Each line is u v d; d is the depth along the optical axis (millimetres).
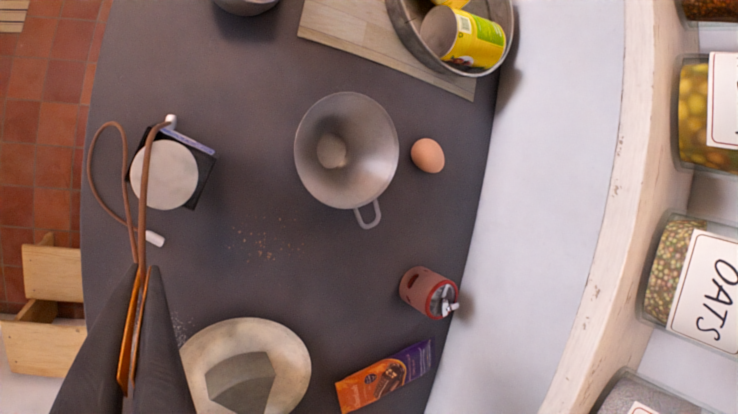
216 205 351
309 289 433
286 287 416
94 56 836
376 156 392
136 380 104
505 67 519
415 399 602
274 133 365
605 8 350
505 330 495
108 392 93
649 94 144
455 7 390
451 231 540
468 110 504
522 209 487
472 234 570
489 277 535
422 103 457
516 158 500
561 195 429
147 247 320
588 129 392
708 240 147
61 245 909
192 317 361
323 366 472
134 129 288
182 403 104
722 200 240
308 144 352
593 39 374
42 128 797
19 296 839
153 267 150
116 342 110
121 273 309
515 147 502
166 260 334
